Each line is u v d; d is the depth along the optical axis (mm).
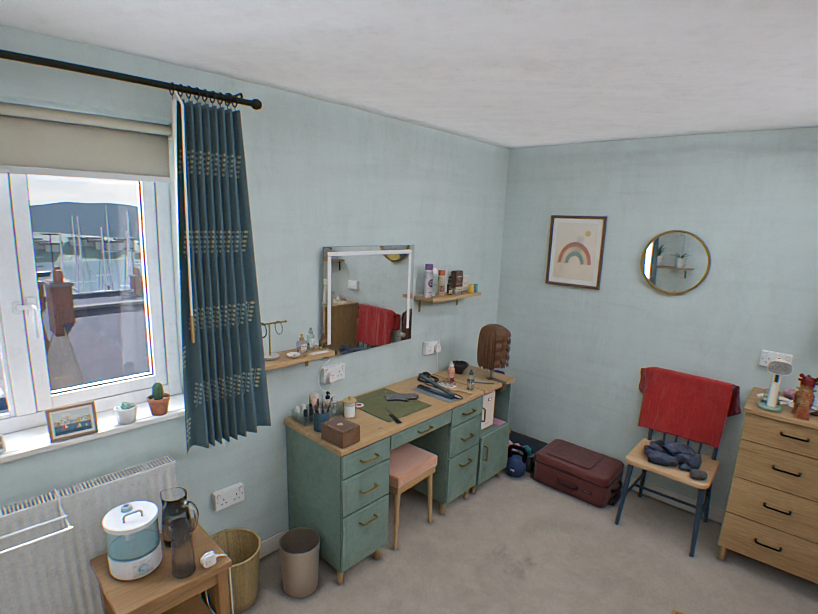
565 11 1216
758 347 2567
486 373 3209
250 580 2048
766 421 2221
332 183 2377
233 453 2201
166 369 2095
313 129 2242
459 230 3223
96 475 1765
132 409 1807
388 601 2156
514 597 2200
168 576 1610
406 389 2851
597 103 2114
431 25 1347
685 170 2718
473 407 2811
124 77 1520
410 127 2720
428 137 2846
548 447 3317
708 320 2730
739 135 2507
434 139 2889
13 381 1665
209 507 2149
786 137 2362
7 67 1380
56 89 1484
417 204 2869
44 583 1590
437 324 3209
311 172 2274
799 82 1634
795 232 2388
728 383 2636
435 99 2174
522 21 1292
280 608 2088
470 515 2840
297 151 2198
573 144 3168
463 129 2846
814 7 1081
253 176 2056
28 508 1522
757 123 2289
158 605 1541
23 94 1422
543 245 3416
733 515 2363
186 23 1363
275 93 2066
